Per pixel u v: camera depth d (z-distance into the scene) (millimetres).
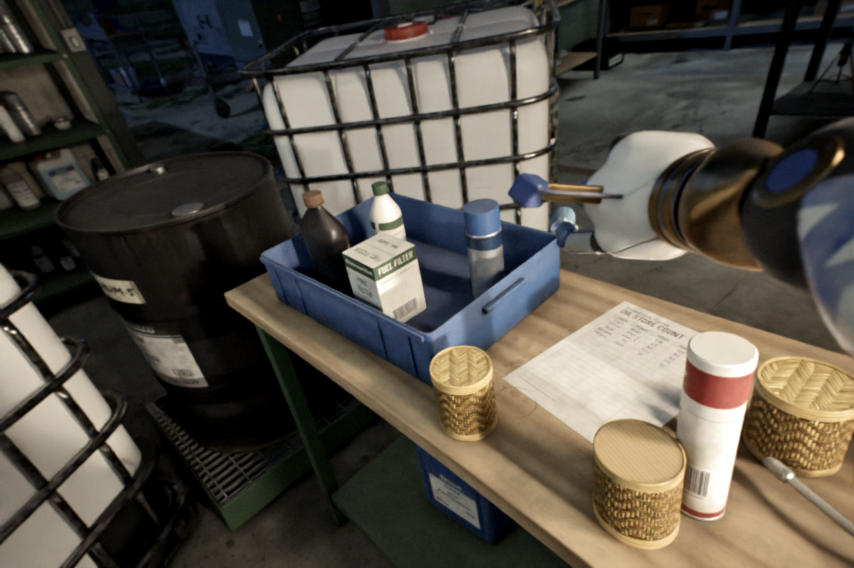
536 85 2021
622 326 919
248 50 6907
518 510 670
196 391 1685
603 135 4213
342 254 985
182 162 1837
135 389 2487
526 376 852
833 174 207
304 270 1200
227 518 1710
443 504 1489
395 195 1267
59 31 3134
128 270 1440
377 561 1612
